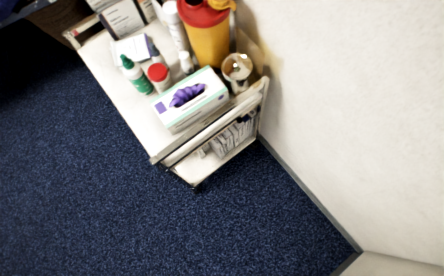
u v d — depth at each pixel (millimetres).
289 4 571
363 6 426
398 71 448
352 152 743
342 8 462
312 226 1310
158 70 742
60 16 1408
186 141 719
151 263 1285
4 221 1382
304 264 1255
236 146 1232
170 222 1345
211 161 1224
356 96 579
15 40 1620
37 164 1479
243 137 1200
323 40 553
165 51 899
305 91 747
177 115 745
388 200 745
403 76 446
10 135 1545
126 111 830
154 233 1330
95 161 1470
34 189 1432
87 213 1377
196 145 800
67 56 1717
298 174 1311
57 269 1293
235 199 1369
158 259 1289
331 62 576
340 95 624
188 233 1323
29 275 1290
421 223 681
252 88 756
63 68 1687
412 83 440
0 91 1649
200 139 788
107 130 1530
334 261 1254
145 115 822
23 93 1638
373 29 437
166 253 1297
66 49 1736
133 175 1434
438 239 662
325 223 1312
